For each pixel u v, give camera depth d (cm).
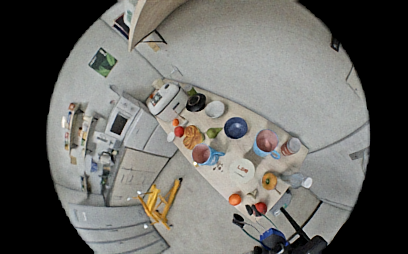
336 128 10.8
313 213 40.6
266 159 39.8
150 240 82.6
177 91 58.2
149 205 86.3
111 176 84.0
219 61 32.2
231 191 41.5
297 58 10.5
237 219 21.2
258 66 22.6
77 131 42.8
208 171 49.5
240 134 47.2
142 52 63.0
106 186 100.0
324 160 22.7
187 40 27.8
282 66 16.2
